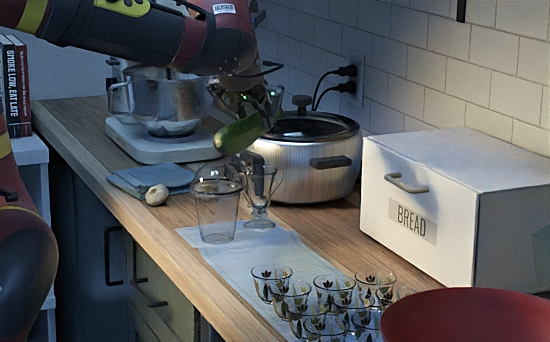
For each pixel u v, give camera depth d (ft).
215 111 9.677
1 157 5.065
